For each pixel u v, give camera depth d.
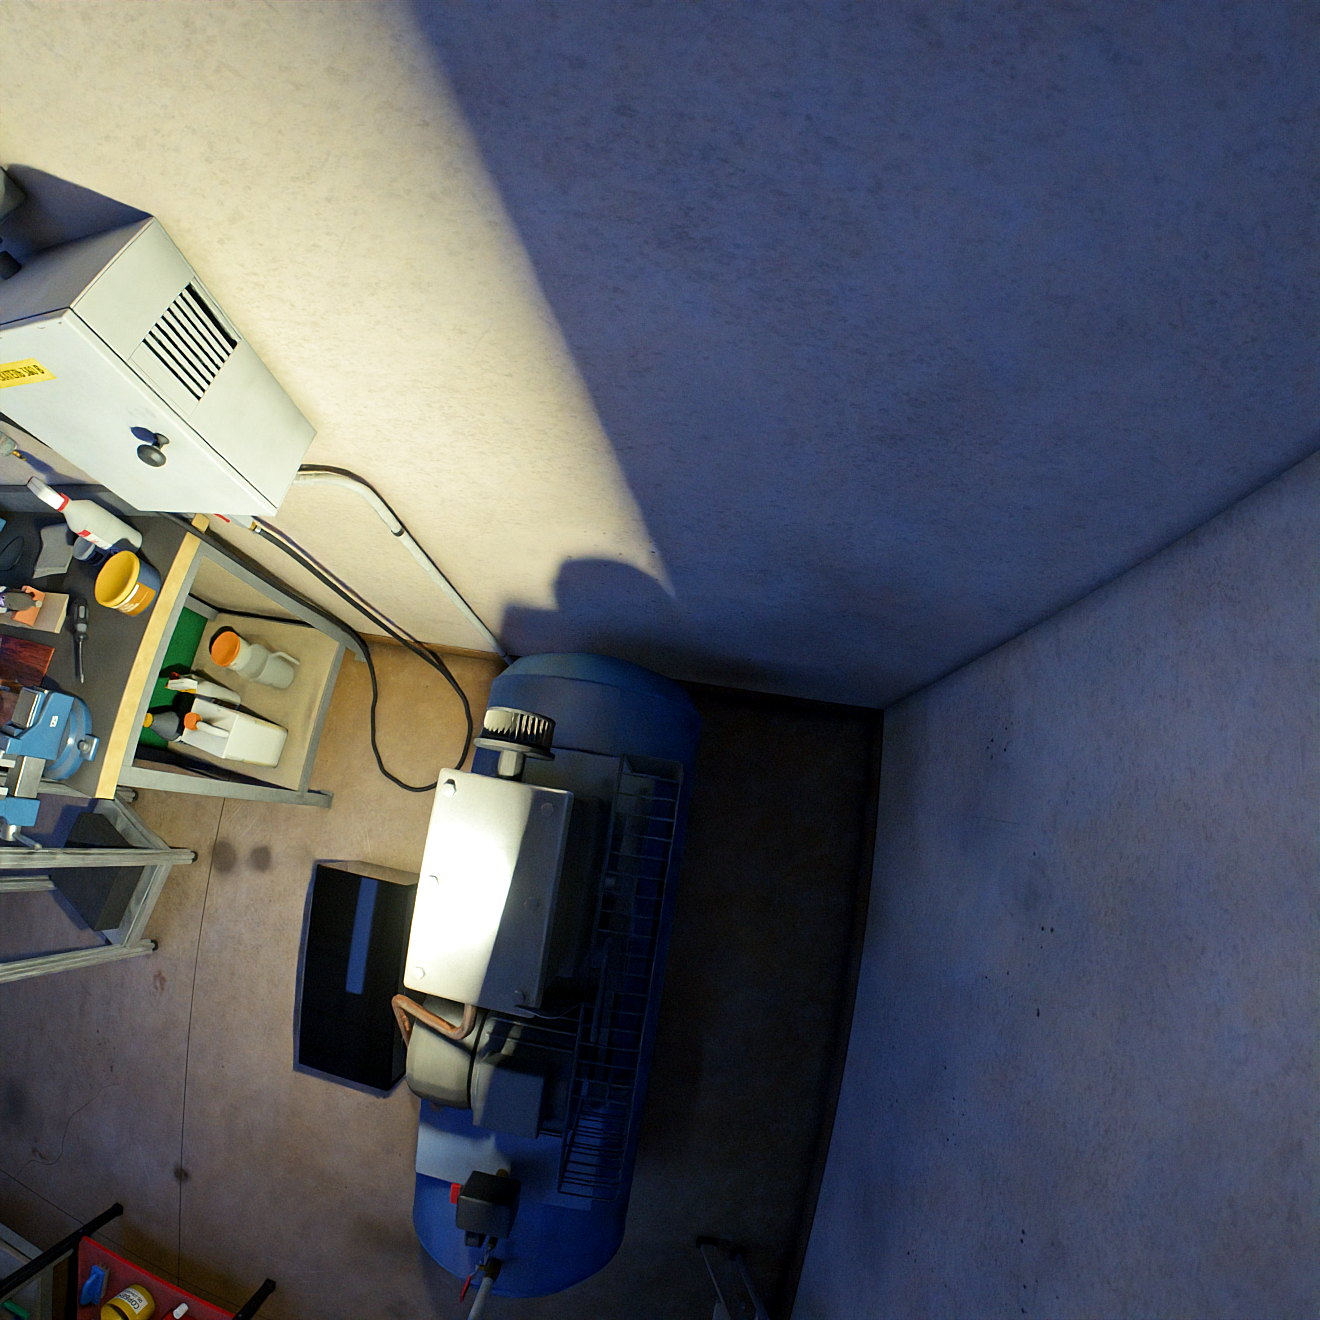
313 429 0.594
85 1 0.126
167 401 0.365
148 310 0.311
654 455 0.611
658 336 0.436
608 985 0.622
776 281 0.363
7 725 0.570
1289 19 0.102
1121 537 0.570
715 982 1.407
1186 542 0.524
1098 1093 0.478
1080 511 0.547
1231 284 0.242
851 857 1.527
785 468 0.598
